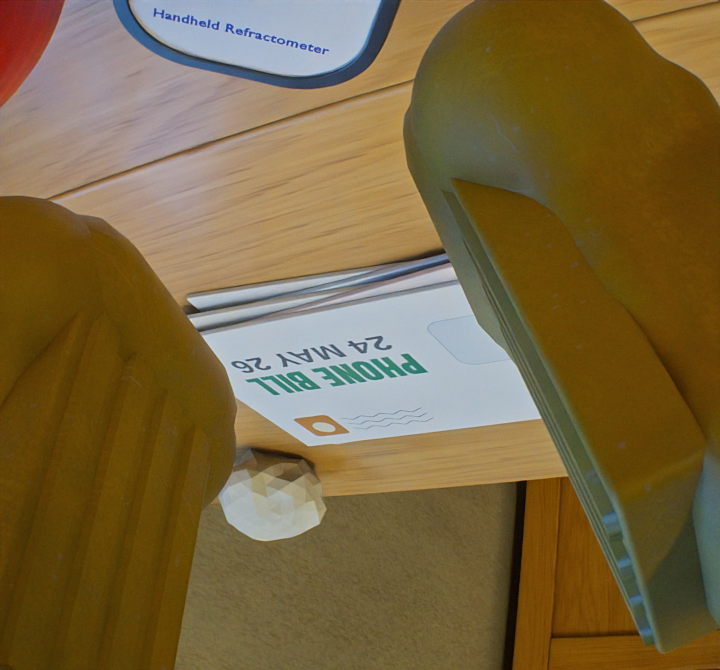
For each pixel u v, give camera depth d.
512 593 1.439
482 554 1.365
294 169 0.288
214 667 0.846
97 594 0.066
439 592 1.237
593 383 0.050
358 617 1.064
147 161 0.293
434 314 0.330
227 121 0.272
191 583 0.840
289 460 0.495
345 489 0.538
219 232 0.324
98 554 0.067
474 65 0.061
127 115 0.274
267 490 0.482
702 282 0.053
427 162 0.067
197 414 0.084
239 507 0.485
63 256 0.072
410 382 0.379
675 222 0.057
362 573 1.085
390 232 0.312
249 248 0.330
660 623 0.056
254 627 0.905
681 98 0.064
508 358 0.351
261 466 0.486
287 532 0.496
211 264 0.343
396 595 1.142
